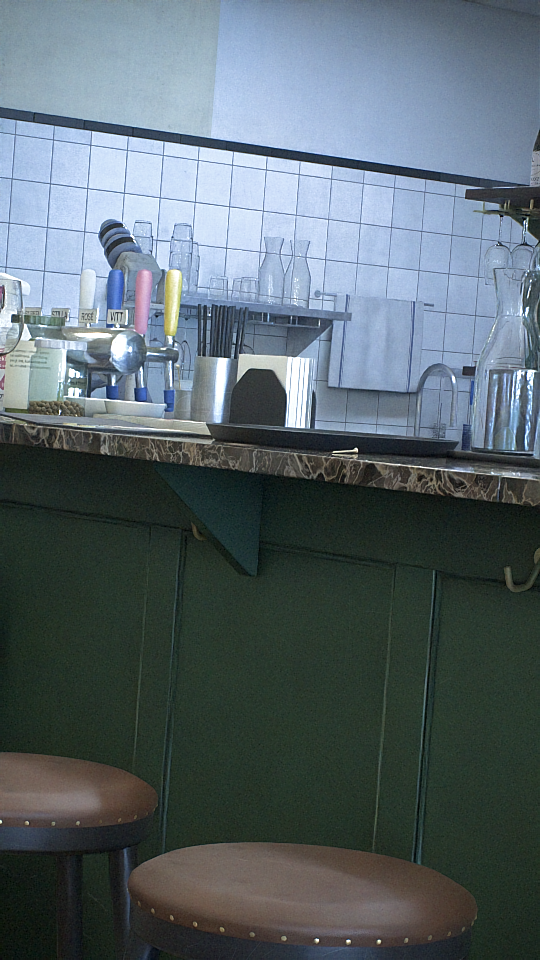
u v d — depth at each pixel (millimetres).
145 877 2404
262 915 2284
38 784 2843
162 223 8486
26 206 8160
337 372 8892
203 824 3491
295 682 3323
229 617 3458
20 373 4004
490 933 2974
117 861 2860
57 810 2775
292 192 8806
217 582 3486
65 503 3828
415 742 3096
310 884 2374
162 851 3570
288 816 3324
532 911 2914
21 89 8122
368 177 9006
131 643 3667
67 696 3813
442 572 3074
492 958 2970
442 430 9228
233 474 3357
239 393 3723
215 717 3477
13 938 3922
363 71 8963
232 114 8632
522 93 9427
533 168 6919
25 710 3918
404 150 9104
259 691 3391
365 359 8971
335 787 3240
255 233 8723
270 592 3379
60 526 3851
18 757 3032
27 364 4000
